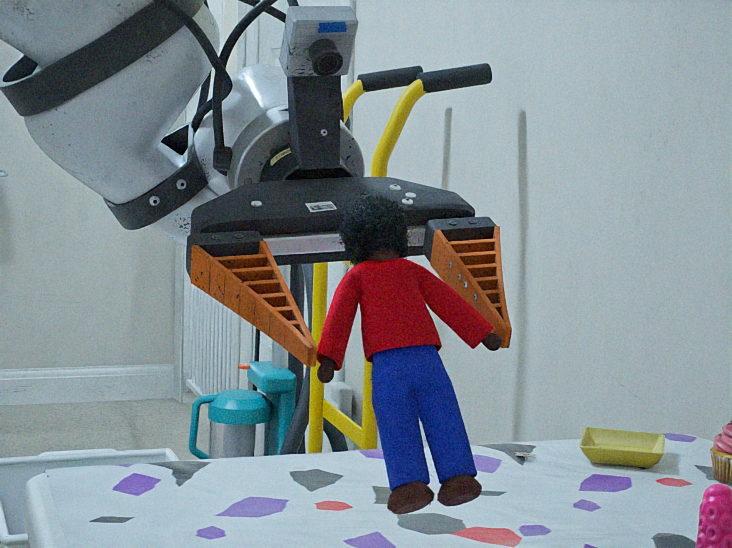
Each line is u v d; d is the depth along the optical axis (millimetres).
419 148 2447
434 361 602
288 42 699
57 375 4699
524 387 2027
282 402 2533
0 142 4542
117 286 4735
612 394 1766
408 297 611
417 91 1964
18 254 4611
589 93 1818
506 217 2082
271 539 1112
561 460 1388
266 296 620
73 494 1218
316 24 691
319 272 2260
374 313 604
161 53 737
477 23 2183
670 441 1469
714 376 1537
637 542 1125
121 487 1241
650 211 1668
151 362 4811
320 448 2305
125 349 4775
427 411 592
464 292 661
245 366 2553
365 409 2013
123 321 4759
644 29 1677
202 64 757
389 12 2596
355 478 1297
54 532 1115
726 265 1511
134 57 731
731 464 1305
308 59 706
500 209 2104
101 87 737
